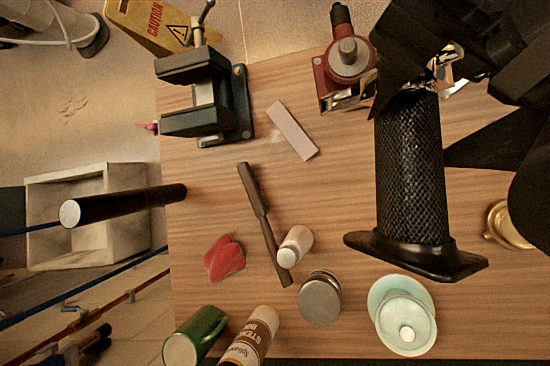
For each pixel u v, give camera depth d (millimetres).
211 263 524
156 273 1182
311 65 542
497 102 455
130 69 1795
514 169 135
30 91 2005
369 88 196
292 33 1534
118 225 1434
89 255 1515
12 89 2055
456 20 97
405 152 158
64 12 1637
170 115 455
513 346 418
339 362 470
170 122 451
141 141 1718
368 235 200
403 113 163
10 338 792
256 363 398
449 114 471
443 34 93
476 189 450
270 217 533
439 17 95
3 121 2046
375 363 455
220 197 563
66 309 770
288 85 550
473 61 337
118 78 1813
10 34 2120
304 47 1508
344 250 493
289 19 1547
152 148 1693
